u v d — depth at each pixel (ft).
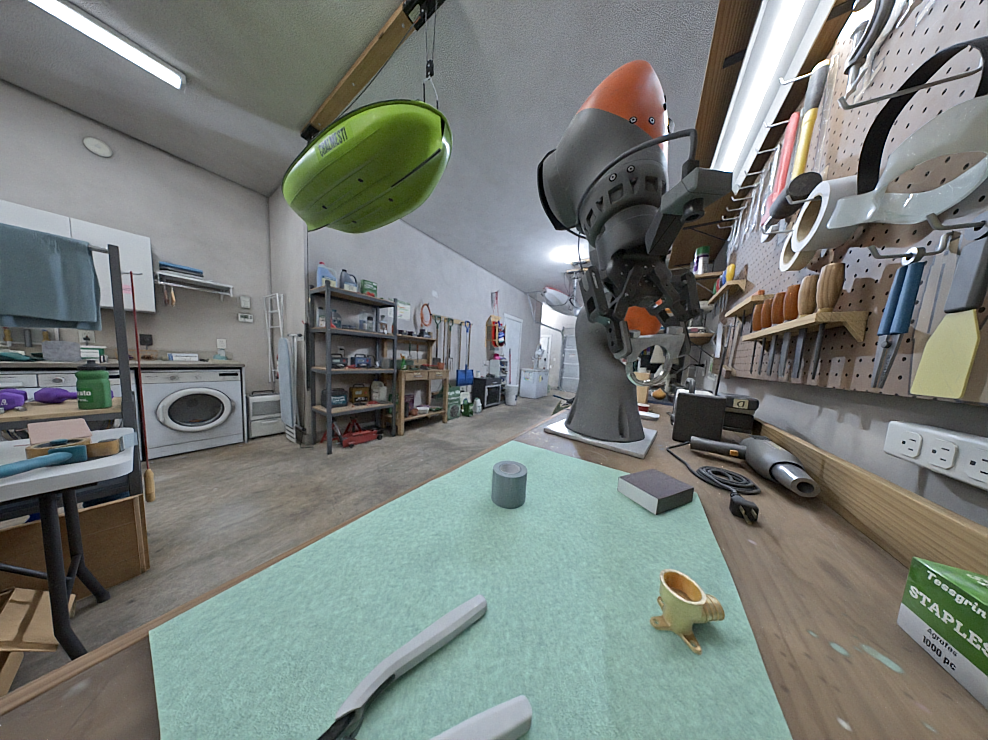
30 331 6.353
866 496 1.118
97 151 6.838
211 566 3.822
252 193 9.541
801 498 1.405
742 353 2.835
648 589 0.760
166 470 6.514
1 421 2.777
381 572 0.761
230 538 4.387
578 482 1.411
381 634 0.599
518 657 0.568
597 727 0.467
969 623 0.572
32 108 6.147
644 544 0.951
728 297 3.607
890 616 0.734
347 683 0.508
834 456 1.379
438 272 13.208
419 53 4.860
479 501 1.155
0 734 0.426
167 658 0.531
